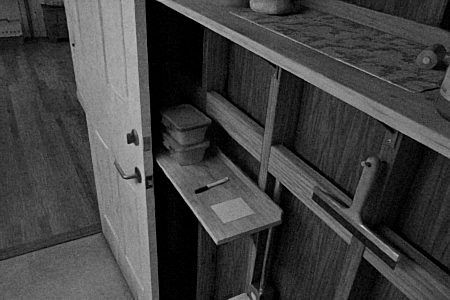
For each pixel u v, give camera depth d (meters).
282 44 0.606
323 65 0.530
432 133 0.379
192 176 1.336
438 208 0.812
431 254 0.850
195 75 1.724
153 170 1.504
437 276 0.755
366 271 0.966
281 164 1.124
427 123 0.392
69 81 4.754
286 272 1.402
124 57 1.330
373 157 0.771
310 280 1.279
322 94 1.044
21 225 2.600
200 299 2.073
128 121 1.440
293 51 0.577
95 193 2.936
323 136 1.076
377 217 0.857
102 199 2.319
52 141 3.538
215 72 1.433
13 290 2.162
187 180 1.314
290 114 1.130
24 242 2.472
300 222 1.259
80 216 2.709
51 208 2.763
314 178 1.019
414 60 0.569
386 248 0.773
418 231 0.867
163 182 2.495
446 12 0.632
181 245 2.397
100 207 2.421
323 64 0.533
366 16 0.743
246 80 1.363
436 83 0.490
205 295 2.077
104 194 2.223
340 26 0.726
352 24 0.746
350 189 1.027
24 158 3.279
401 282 0.824
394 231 0.927
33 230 2.567
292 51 0.577
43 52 5.617
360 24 0.757
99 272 2.305
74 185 3.004
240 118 1.281
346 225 0.863
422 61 0.530
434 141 0.379
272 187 1.251
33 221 2.639
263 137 1.181
